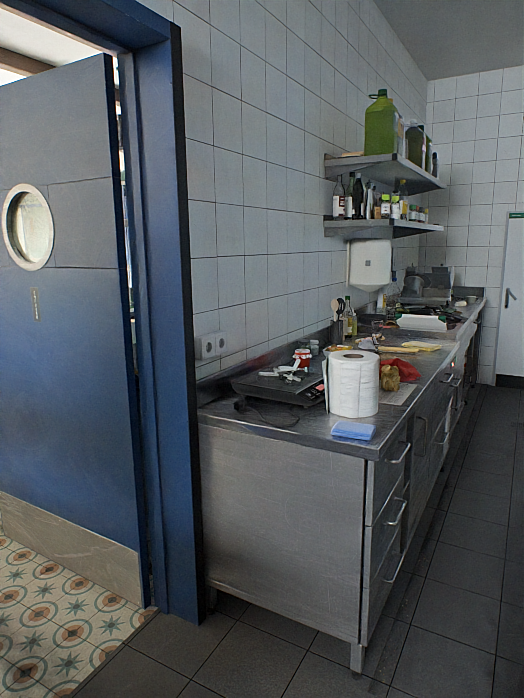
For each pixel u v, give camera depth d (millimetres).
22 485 2219
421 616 1868
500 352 4726
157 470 1764
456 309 3908
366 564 1483
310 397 1720
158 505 1797
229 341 1943
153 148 1515
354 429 1477
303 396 1711
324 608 1590
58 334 1864
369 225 2553
